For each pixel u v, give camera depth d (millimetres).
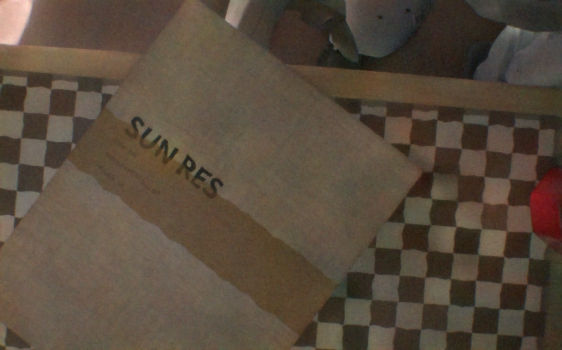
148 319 672
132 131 673
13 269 673
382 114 678
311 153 673
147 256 673
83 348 672
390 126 677
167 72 674
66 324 673
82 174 673
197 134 673
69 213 673
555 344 679
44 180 677
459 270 677
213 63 674
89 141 673
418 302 677
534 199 659
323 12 802
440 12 1559
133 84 673
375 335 677
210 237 673
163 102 673
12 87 678
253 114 673
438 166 677
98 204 673
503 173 677
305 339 677
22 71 678
